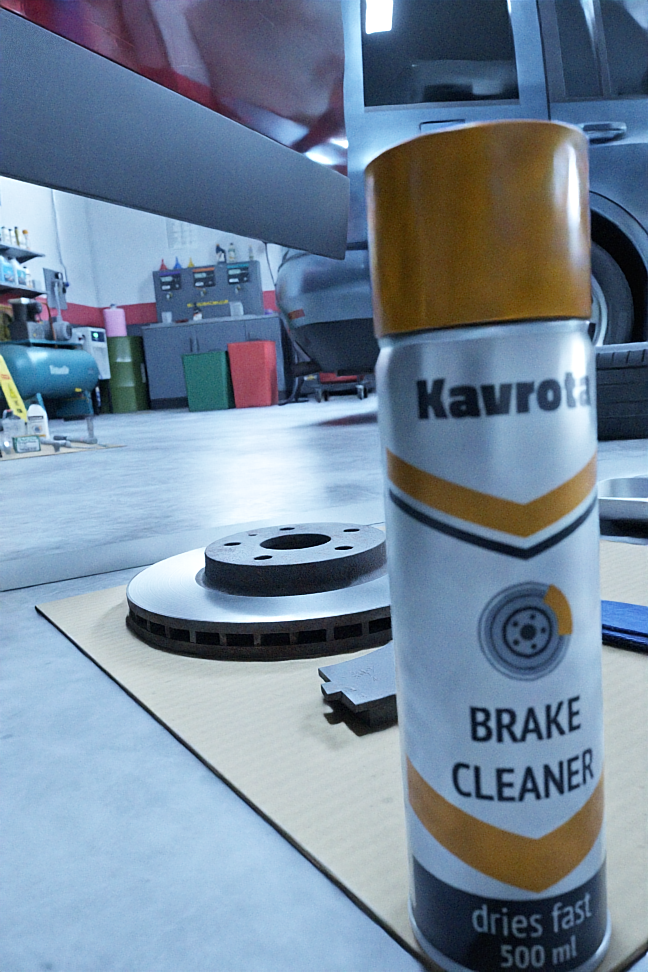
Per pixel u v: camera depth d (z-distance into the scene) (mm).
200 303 8536
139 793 337
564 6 2991
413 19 2966
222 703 418
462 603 196
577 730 202
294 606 508
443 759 207
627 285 2596
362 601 507
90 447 2636
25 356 6354
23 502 1367
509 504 188
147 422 4819
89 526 1055
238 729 385
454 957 216
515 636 193
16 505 1334
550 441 188
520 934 206
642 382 1581
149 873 280
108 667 487
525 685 195
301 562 542
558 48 2552
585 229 191
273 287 8517
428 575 201
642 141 2518
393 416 203
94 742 391
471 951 212
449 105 2555
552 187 180
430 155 181
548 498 190
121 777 353
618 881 251
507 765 199
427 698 208
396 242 191
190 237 8583
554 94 2542
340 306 2662
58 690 465
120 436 3377
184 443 2596
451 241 182
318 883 268
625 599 543
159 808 324
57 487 1564
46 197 7850
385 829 290
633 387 1583
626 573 609
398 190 188
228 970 231
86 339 7753
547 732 198
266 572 543
